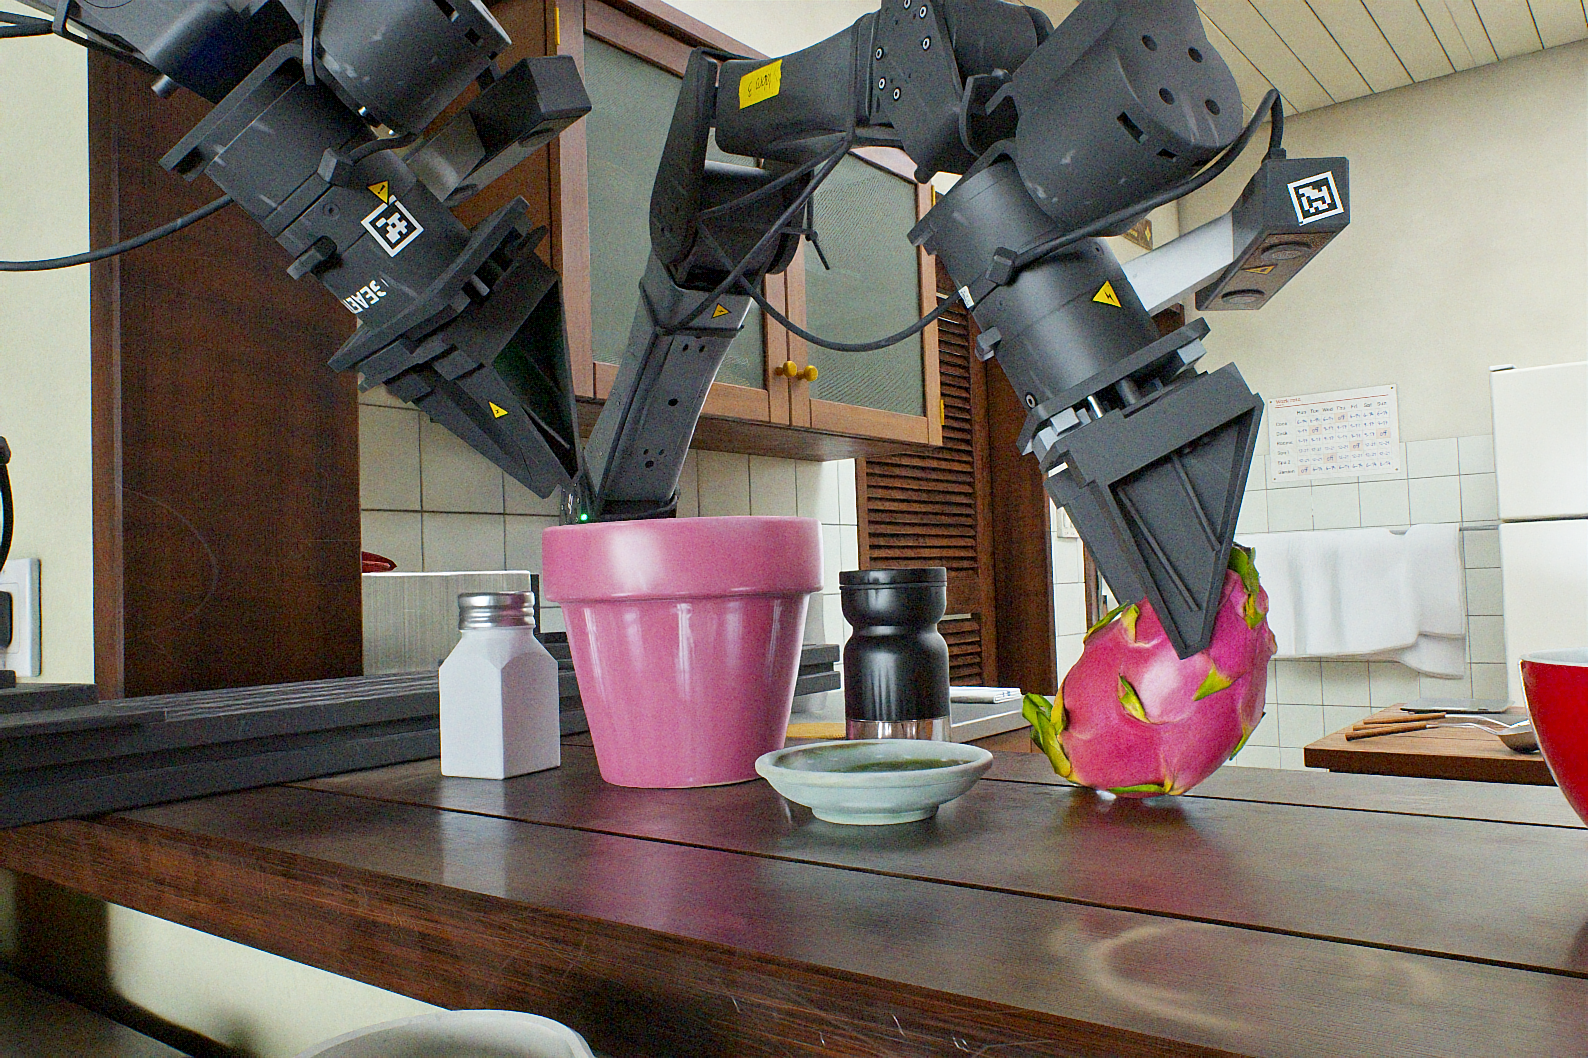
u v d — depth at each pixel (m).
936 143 0.497
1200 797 0.494
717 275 0.791
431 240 0.501
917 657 0.548
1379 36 3.601
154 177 0.767
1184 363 0.443
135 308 0.753
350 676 0.857
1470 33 3.602
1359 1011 0.249
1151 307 0.481
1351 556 3.965
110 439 0.745
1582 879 0.345
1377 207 4.028
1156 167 0.419
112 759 0.552
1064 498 0.530
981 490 3.477
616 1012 0.330
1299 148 4.186
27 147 0.860
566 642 0.901
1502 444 3.248
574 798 0.541
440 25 0.461
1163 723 0.452
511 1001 0.358
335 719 0.639
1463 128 3.871
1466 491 3.849
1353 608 3.962
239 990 0.658
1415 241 3.955
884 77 0.522
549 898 0.365
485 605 0.613
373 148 0.482
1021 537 3.458
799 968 0.294
